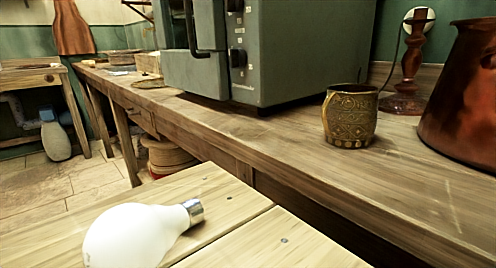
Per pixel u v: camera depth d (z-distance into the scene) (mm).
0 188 1991
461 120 346
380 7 767
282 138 464
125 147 1597
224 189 315
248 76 551
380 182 316
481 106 324
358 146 408
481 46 327
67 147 2366
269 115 598
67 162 2387
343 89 452
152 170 1518
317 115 591
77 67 2220
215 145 542
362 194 294
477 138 329
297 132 490
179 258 220
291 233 241
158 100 801
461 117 347
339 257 213
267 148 425
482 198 279
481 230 235
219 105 712
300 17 542
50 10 2419
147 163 2306
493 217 250
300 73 589
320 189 336
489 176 321
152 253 180
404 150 400
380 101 625
